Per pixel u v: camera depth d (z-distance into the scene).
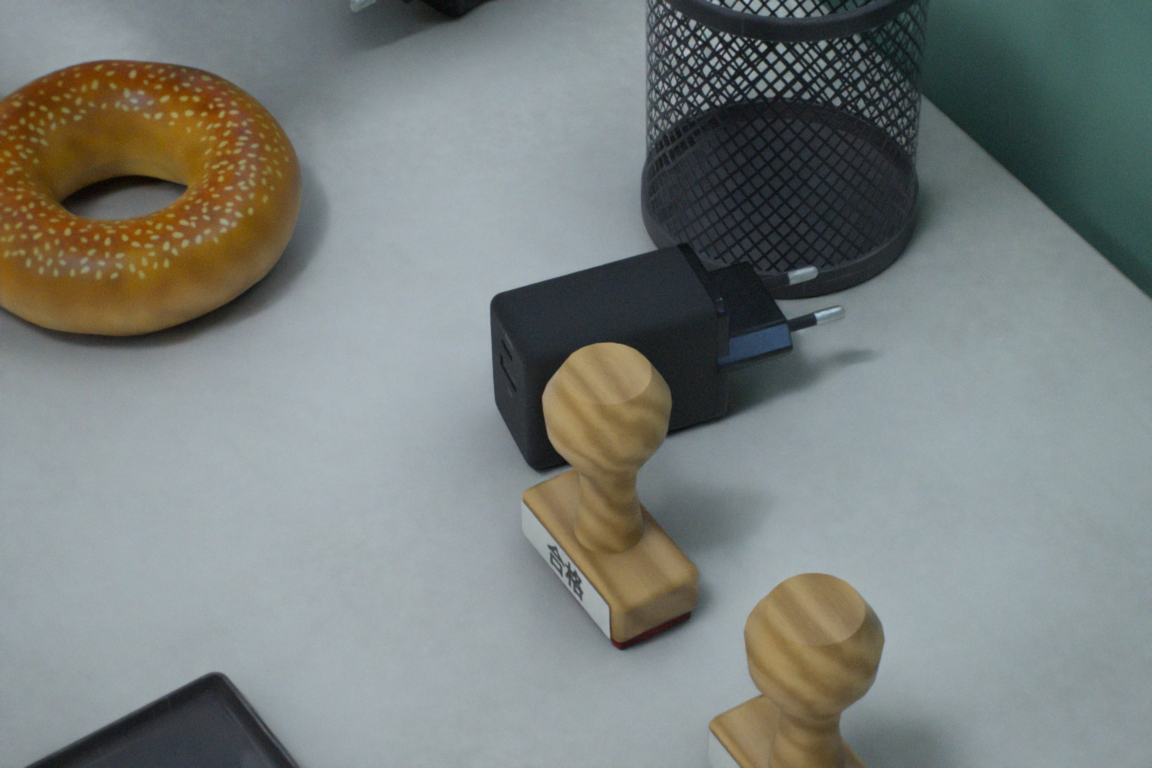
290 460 0.788
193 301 0.811
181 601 0.751
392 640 0.740
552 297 0.770
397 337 0.823
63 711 0.725
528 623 0.744
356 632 0.742
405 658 0.736
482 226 0.858
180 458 0.789
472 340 0.822
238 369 0.814
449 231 0.856
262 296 0.837
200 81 0.854
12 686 0.731
